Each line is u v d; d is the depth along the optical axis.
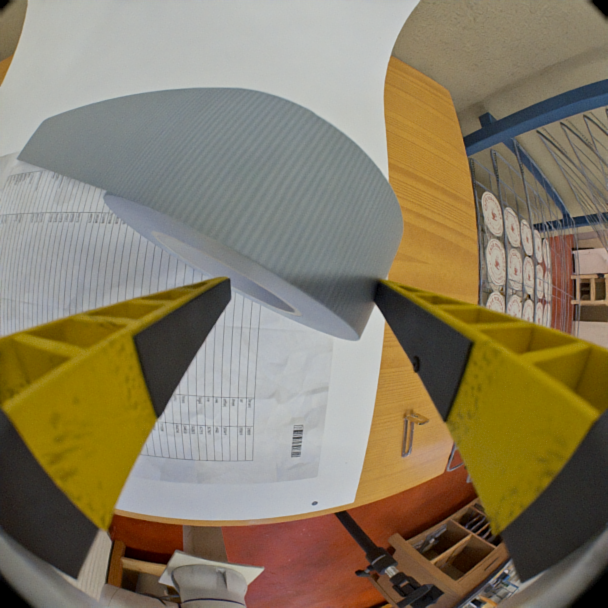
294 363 0.212
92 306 0.158
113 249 0.165
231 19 0.165
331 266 0.073
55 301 0.145
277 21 0.179
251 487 0.197
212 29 0.167
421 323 0.057
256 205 0.062
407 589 0.165
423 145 0.271
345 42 0.208
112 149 0.068
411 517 1.279
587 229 0.597
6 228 0.119
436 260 0.269
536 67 0.157
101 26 0.106
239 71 0.194
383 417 0.245
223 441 0.191
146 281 0.174
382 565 0.229
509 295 0.642
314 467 0.217
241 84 0.195
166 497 0.170
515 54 0.161
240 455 0.195
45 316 0.141
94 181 0.065
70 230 0.150
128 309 0.056
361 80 0.235
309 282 0.069
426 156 0.272
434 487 1.331
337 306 0.077
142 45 0.149
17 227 0.125
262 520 0.201
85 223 0.155
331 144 0.069
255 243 0.062
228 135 0.062
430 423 0.271
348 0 0.158
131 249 0.170
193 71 0.178
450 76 0.289
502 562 0.562
